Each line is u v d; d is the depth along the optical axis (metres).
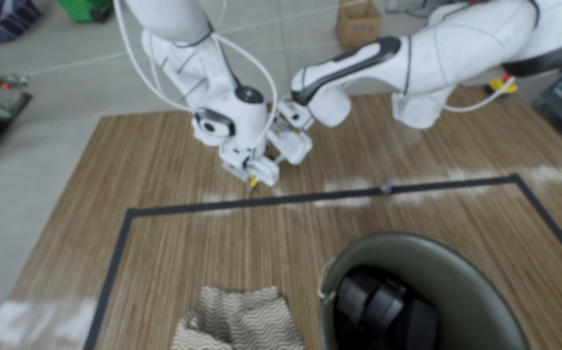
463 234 0.648
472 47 0.341
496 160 0.780
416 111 0.837
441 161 0.787
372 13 2.711
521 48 0.332
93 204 0.747
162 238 0.675
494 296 0.364
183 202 0.738
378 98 0.976
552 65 0.357
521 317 0.537
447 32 0.357
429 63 0.380
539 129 0.848
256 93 0.496
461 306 0.415
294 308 0.565
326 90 0.509
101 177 0.806
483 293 0.375
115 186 0.782
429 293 0.481
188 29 0.380
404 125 0.885
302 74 0.510
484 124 0.872
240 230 0.680
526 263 0.600
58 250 0.668
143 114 0.979
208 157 0.836
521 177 0.740
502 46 0.327
